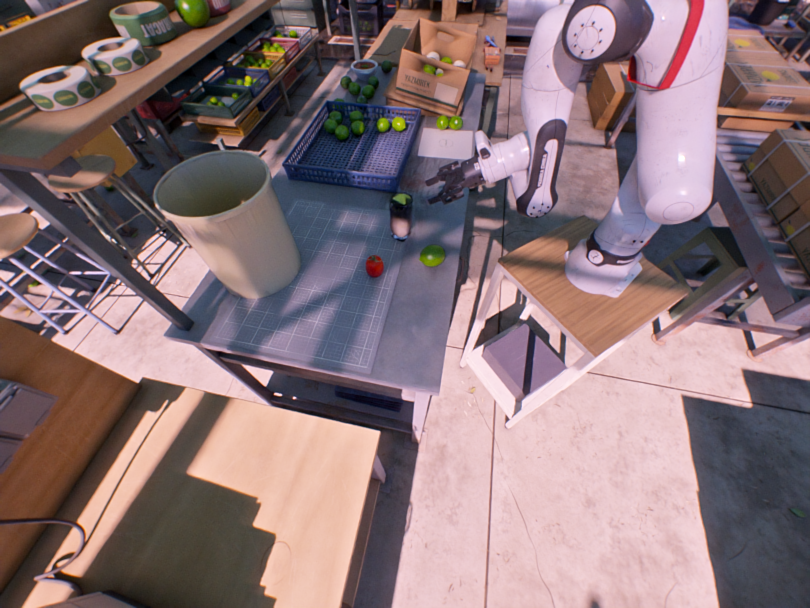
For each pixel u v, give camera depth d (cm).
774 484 134.7
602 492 134.2
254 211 72.8
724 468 138.3
